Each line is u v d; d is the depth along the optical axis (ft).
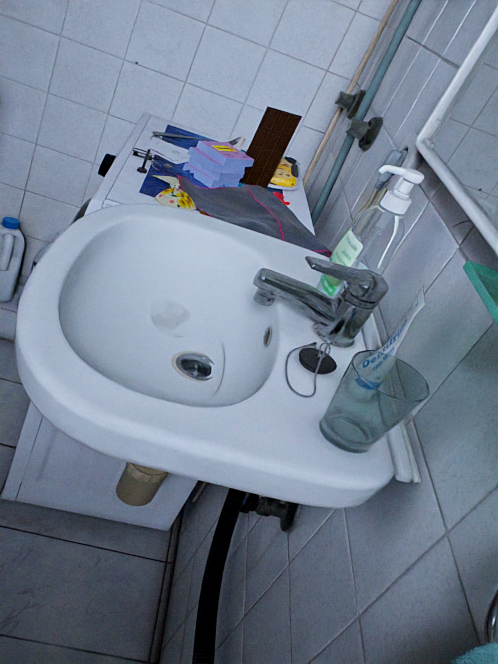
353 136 3.954
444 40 3.233
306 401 2.074
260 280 2.316
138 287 2.821
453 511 1.672
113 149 5.444
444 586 1.591
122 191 3.308
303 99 5.146
